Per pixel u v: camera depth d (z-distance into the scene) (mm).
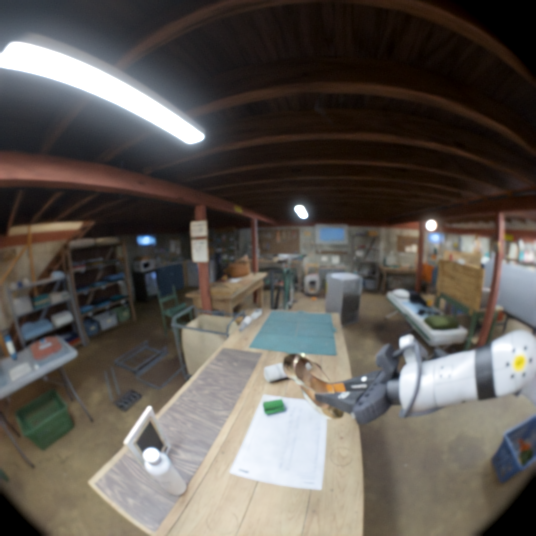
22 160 351
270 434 603
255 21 283
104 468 320
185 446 520
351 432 560
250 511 295
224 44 386
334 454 479
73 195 1573
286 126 897
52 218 1879
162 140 1077
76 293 2279
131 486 296
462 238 4197
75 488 383
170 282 5640
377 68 389
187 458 469
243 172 1807
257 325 1615
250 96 555
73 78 184
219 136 1006
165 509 255
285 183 2101
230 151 1403
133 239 4773
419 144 720
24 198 1023
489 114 247
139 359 2290
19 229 1700
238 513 286
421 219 2968
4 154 232
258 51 436
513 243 2006
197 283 6354
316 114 837
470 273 1631
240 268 3587
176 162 1137
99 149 809
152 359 2333
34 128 366
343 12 198
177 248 6673
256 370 1024
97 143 810
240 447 543
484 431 581
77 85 305
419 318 2134
